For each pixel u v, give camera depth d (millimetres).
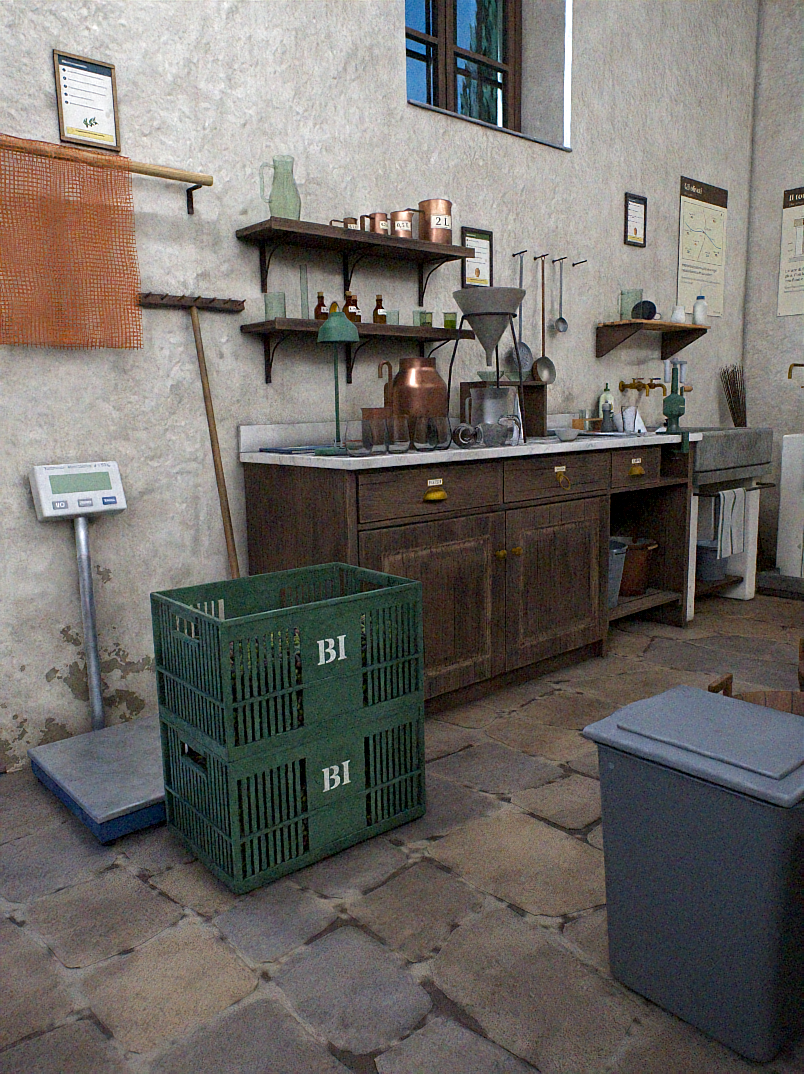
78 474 2319
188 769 1839
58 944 1585
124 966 1519
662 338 4351
